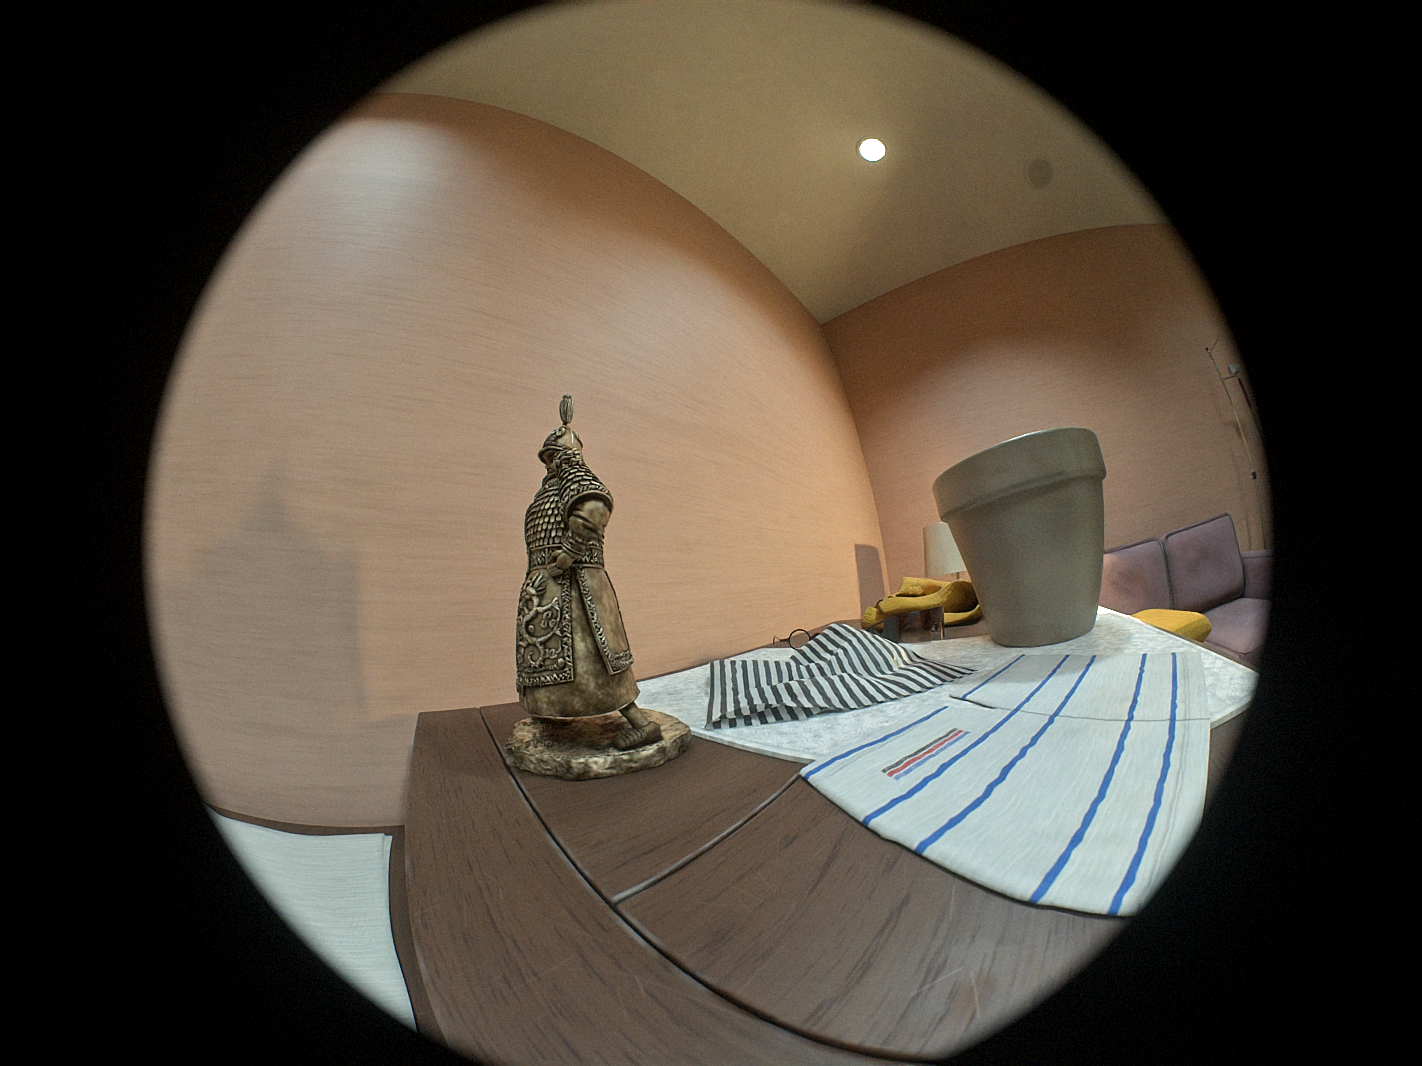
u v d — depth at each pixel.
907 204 0.894
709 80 0.368
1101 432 0.759
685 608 0.574
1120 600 0.576
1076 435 0.173
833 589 1.048
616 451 0.530
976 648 0.298
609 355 0.552
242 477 0.102
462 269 0.335
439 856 0.064
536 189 0.441
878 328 1.650
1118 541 0.720
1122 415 0.641
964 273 1.173
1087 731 0.071
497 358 0.389
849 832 0.094
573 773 0.157
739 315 1.000
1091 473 0.171
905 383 1.559
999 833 0.055
